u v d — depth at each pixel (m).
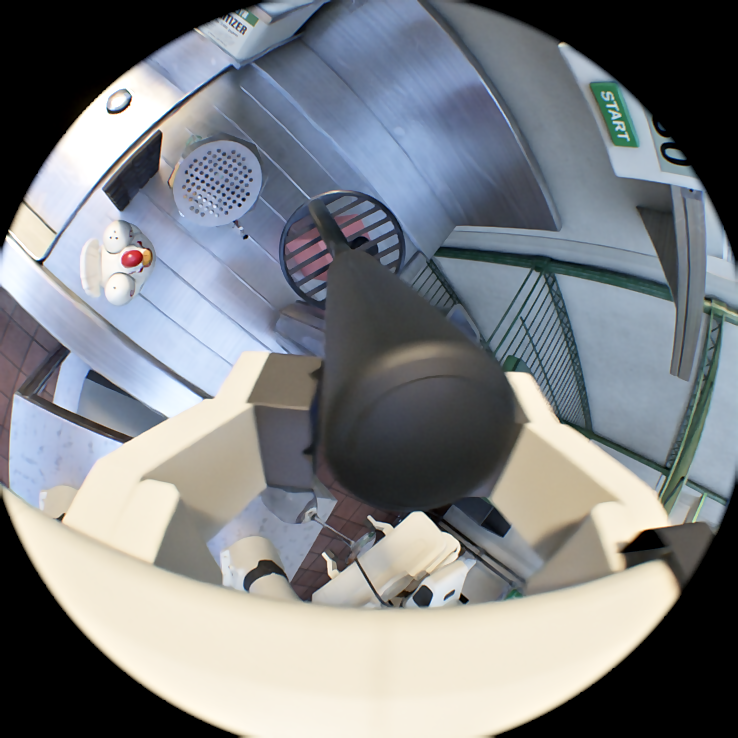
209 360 0.535
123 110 0.453
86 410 0.905
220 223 0.420
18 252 0.272
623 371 0.728
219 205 0.406
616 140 0.111
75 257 0.352
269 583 0.714
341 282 0.075
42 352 0.911
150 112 0.500
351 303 0.053
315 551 2.065
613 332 0.650
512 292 0.841
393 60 0.370
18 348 0.826
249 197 0.422
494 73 0.320
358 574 0.407
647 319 0.524
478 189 0.563
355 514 2.151
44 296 0.327
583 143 0.335
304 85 0.437
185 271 0.469
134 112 0.475
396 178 0.600
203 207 0.396
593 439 1.160
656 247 0.304
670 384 0.594
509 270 0.768
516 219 0.566
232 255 0.503
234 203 0.423
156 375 0.476
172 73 0.449
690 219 0.131
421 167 0.605
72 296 0.362
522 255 0.685
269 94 0.426
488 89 0.339
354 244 0.444
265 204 0.503
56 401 0.892
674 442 0.736
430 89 0.399
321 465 1.874
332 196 0.245
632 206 0.360
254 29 0.257
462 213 0.661
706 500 0.748
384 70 0.401
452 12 0.242
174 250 0.448
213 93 0.375
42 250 0.341
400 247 0.267
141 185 0.360
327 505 0.965
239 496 0.050
